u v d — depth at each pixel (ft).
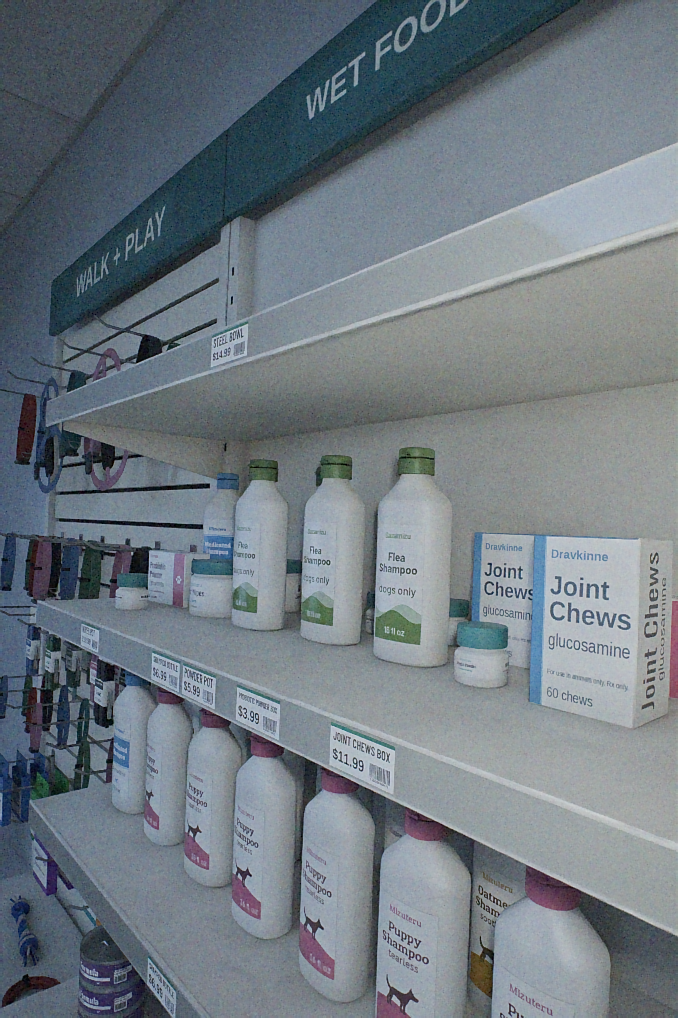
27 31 4.972
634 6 1.931
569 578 1.401
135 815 2.777
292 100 3.054
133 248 4.467
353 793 1.804
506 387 1.959
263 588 2.314
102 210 5.730
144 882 2.261
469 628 1.609
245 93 3.902
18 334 7.788
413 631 1.805
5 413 8.103
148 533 4.327
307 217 3.170
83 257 5.281
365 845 1.737
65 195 6.601
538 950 1.242
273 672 1.679
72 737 5.304
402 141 2.681
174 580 2.910
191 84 4.477
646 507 1.851
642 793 0.965
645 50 1.901
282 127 3.112
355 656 1.928
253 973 1.819
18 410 7.622
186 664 1.777
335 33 3.243
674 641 1.544
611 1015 1.698
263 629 2.312
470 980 1.737
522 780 1.002
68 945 4.852
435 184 2.529
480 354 1.606
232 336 1.662
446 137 2.495
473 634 1.602
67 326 5.630
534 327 1.378
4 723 7.537
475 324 1.374
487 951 1.680
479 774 1.026
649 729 1.292
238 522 2.402
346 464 2.243
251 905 1.986
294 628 2.410
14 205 7.840
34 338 7.232
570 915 1.261
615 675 1.316
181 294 4.105
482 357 1.632
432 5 2.376
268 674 1.655
